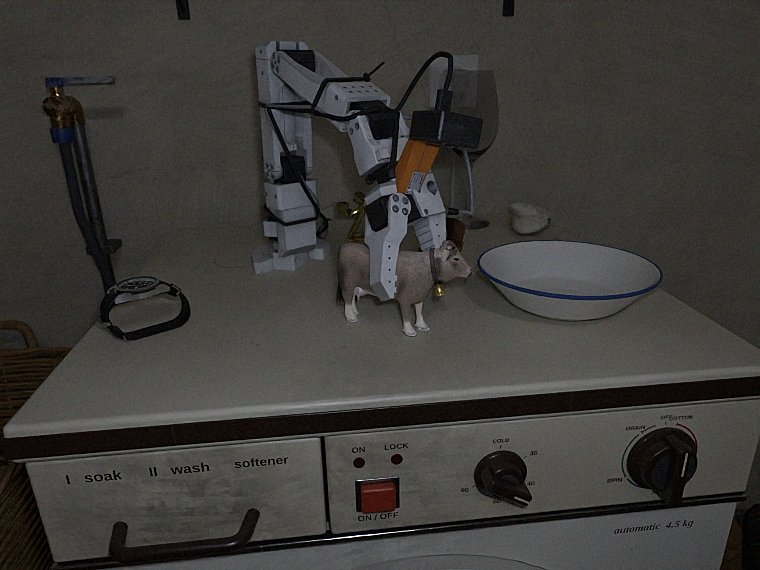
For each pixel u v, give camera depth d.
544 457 0.464
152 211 0.978
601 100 1.002
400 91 0.957
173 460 0.423
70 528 0.434
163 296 0.621
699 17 0.972
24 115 0.902
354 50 0.926
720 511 0.517
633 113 1.017
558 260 0.623
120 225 0.980
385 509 0.450
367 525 0.467
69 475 0.417
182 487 0.433
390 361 0.471
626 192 1.069
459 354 0.480
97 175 0.947
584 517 0.491
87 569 0.447
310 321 0.550
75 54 0.881
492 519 0.482
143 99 0.914
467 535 0.491
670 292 1.157
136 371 0.463
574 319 0.514
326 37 0.914
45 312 1.019
